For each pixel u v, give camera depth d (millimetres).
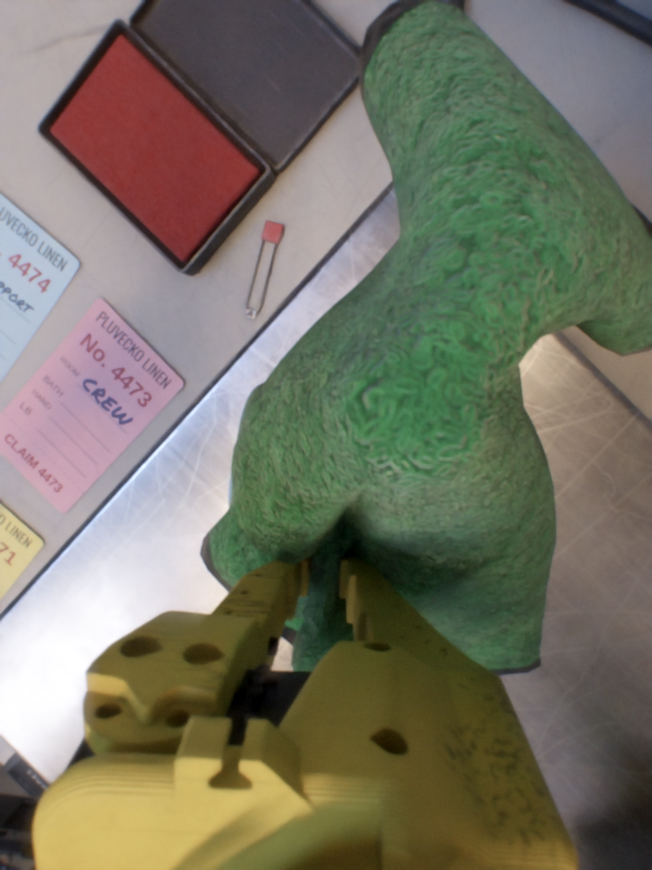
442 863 60
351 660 82
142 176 286
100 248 309
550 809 68
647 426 220
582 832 247
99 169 289
